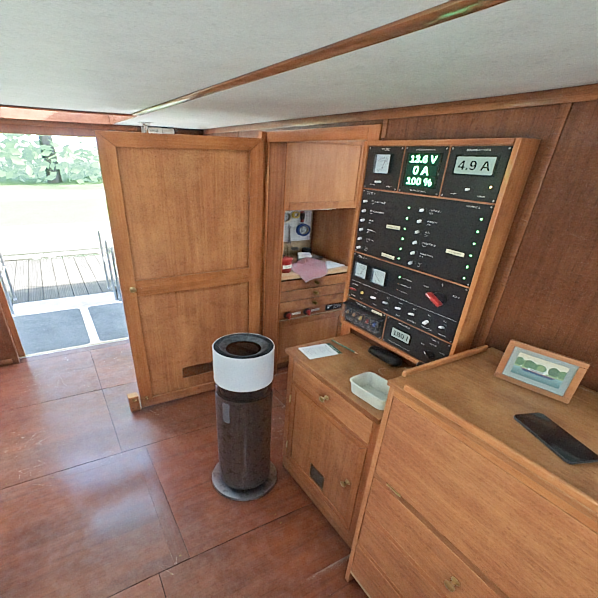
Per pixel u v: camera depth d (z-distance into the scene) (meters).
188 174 1.946
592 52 0.632
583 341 0.996
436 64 0.719
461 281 1.178
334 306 2.945
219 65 0.774
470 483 0.867
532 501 0.748
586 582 0.699
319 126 1.695
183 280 2.181
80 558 1.539
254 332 2.594
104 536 1.626
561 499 0.700
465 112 1.124
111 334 3.426
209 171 1.989
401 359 1.537
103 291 4.468
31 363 2.920
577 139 0.915
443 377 1.036
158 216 1.970
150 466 1.995
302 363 1.558
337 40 0.589
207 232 2.136
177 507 1.768
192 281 2.210
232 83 0.936
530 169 1.012
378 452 1.134
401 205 1.311
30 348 3.139
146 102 1.375
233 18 0.509
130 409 2.404
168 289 2.162
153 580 1.468
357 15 0.487
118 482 1.892
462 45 0.600
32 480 1.889
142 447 2.123
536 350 0.968
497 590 0.873
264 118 1.854
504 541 0.825
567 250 0.981
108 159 1.734
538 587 0.783
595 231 0.923
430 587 1.068
